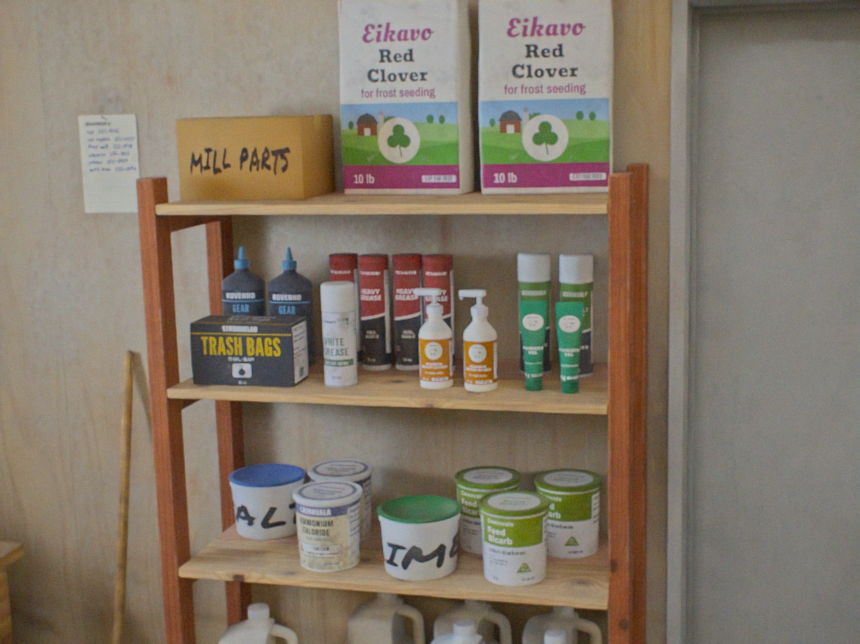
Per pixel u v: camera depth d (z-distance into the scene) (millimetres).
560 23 2374
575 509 2509
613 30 2487
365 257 2547
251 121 2437
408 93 2455
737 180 2666
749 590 2816
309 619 2888
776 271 2679
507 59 2401
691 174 2659
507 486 2538
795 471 2743
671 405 2575
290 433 2818
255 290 2644
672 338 2551
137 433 2916
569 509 2508
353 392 2396
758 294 2697
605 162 2411
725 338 2731
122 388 2905
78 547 3011
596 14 2366
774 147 2636
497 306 2645
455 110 2435
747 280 2698
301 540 2506
